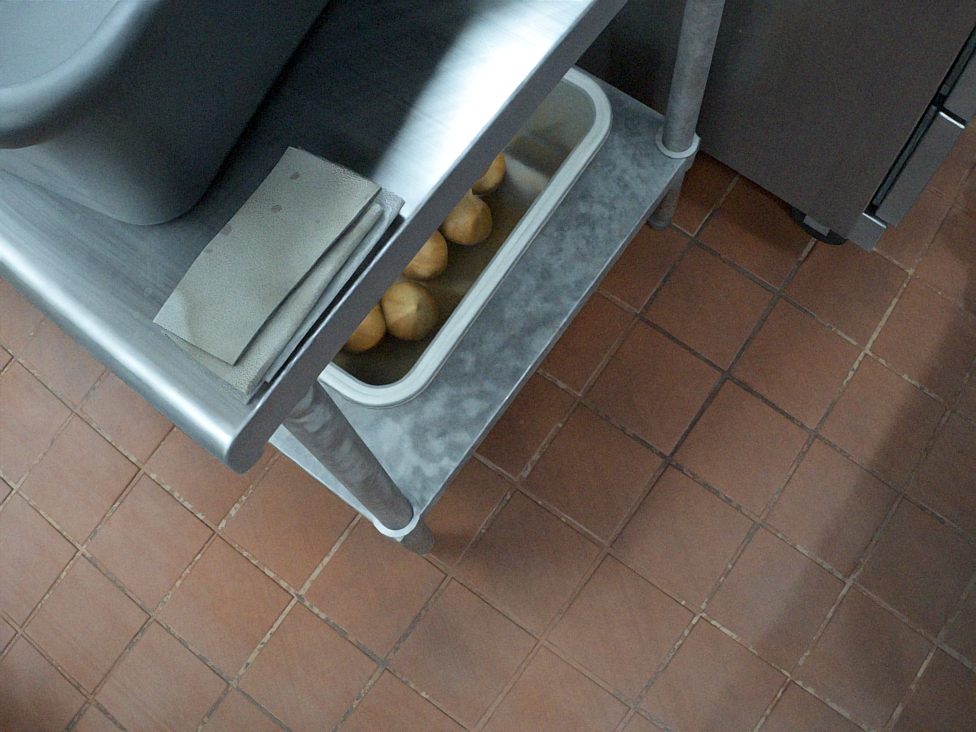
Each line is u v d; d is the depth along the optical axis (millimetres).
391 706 1306
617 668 1307
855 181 1223
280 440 1181
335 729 1301
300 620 1348
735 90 1230
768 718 1274
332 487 1160
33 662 1344
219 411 479
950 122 1026
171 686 1326
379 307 1170
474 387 1190
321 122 528
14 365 1494
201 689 1323
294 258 476
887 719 1262
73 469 1434
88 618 1362
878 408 1400
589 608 1335
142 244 511
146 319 497
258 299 472
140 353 491
